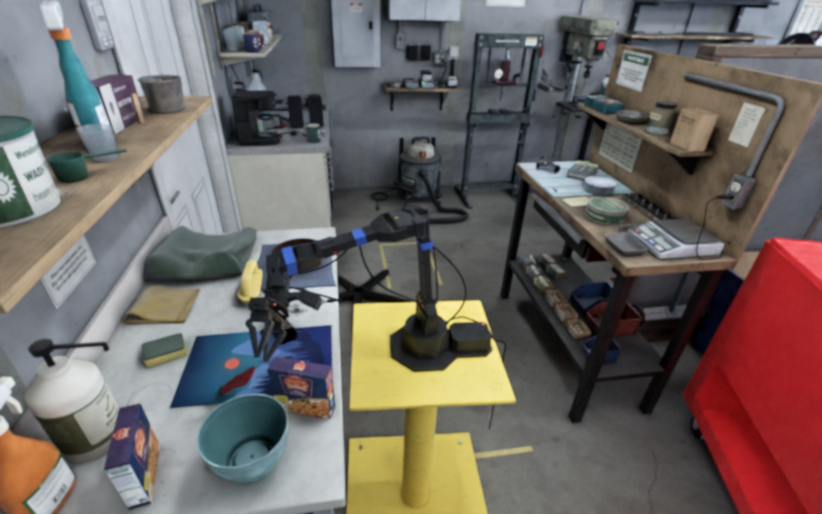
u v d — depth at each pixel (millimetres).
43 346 752
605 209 1775
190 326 1203
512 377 2269
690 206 1766
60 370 778
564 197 2024
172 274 1333
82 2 1140
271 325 881
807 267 1397
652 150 1958
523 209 2494
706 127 1572
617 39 3932
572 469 1839
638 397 2176
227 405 860
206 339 1156
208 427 827
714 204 1652
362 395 1126
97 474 836
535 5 3676
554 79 4038
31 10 955
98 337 1101
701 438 1931
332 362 1100
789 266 1456
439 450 1886
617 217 1771
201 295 1323
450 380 1176
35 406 764
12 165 609
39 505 733
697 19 3946
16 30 905
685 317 1789
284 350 1129
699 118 1553
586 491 1759
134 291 1304
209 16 2387
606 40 3366
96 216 691
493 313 2716
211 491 814
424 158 3846
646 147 1995
